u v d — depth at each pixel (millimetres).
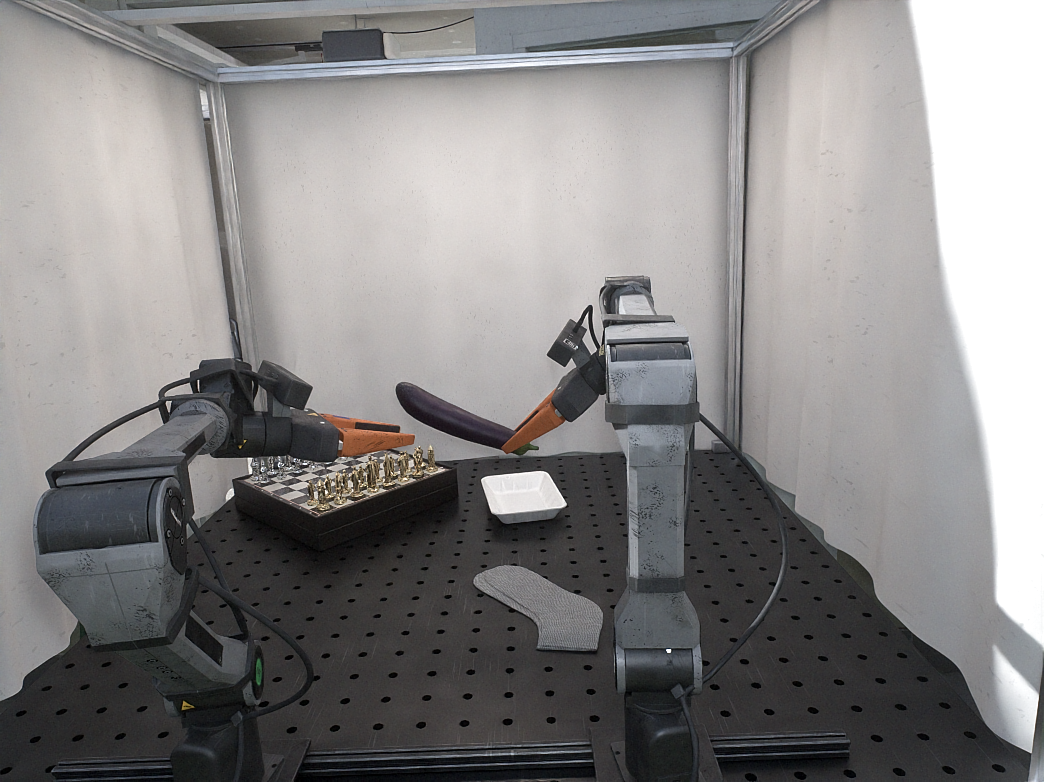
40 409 1083
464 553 1323
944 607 952
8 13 1031
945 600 949
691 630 696
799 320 1432
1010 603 780
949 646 951
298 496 1462
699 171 1691
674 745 688
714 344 1776
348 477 1560
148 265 1390
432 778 790
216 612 1157
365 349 1811
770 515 1424
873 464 1156
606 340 724
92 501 501
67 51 1160
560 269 1760
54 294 1110
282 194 1708
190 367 1504
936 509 947
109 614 517
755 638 1019
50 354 1101
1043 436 723
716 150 1679
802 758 793
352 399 1840
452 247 1736
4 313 1001
